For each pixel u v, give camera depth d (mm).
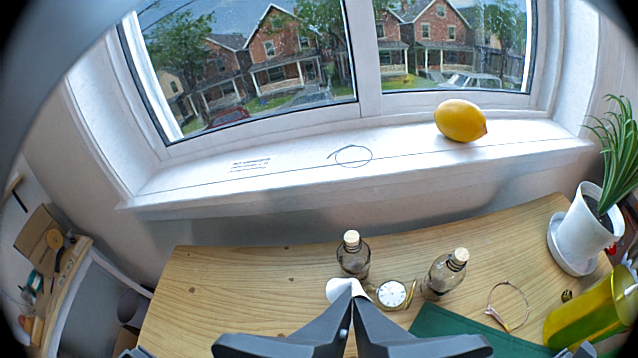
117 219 427
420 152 273
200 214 354
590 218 90
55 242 312
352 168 271
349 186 263
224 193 280
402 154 277
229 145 394
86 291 535
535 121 295
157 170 431
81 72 167
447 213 366
